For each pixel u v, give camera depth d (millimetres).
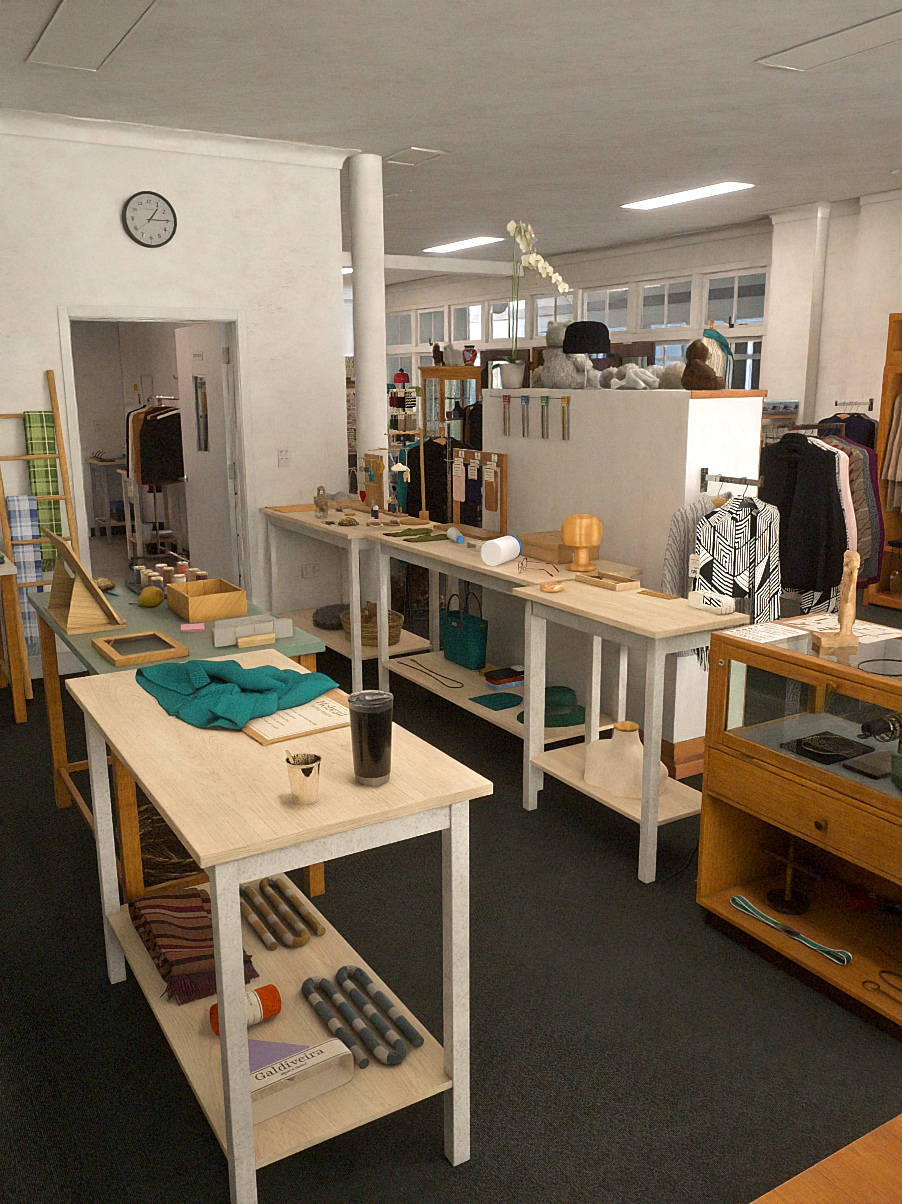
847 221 8119
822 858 3306
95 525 10916
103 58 4312
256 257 6008
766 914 3041
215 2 3695
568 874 3475
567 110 5241
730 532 3910
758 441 4176
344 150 6069
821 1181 1006
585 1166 2192
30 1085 2458
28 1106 2387
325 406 6416
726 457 4098
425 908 3261
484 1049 2576
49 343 5515
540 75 4626
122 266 5632
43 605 3691
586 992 2810
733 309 9564
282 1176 2172
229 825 1818
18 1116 2355
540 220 8951
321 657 6193
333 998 2399
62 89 4787
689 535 3917
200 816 1856
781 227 8512
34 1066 2526
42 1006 2767
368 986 2443
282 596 6513
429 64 4450
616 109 5230
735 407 4071
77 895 3361
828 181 7240
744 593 4019
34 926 3173
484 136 5795
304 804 1900
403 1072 2172
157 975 2533
